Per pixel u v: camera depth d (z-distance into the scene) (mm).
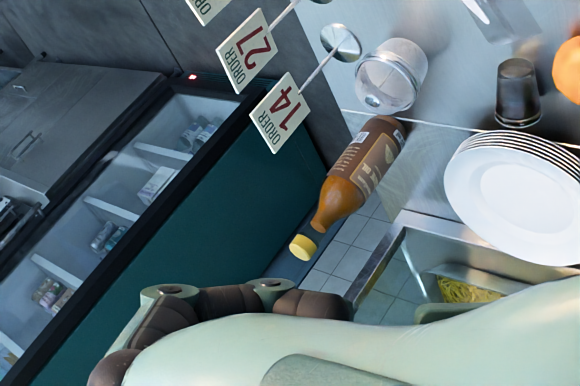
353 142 838
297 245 767
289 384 78
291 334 86
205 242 2336
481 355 69
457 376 69
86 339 2017
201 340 92
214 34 2551
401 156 911
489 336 71
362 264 2464
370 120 855
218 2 637
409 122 843
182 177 2214
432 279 1011
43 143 2815
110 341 2092
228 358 86
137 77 2888
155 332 116
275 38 2342
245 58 685
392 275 2371
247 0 2265
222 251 2409
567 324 67
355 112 897
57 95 3124
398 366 74
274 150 743
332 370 77
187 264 2290
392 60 692
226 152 2332
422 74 717
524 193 761
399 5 697
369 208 2655
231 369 85
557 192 724
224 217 2384
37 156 2751
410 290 2293
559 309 69
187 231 2261
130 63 3178
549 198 740
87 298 1994
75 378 2008
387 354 77
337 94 889
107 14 2933
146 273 2157
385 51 701
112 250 2083
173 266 2242
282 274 2587
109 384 99
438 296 1041
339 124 2525
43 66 3498
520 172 737
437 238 960
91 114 2816
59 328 1932
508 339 69
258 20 684
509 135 711
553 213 755
